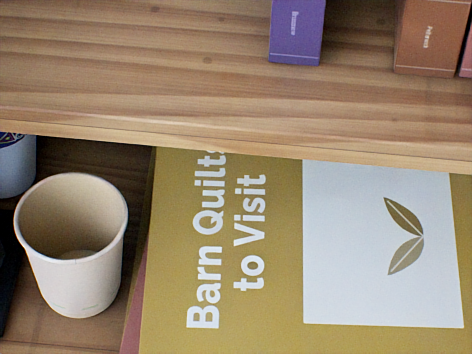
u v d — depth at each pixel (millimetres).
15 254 946
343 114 615
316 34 615
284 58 630
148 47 635
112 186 891
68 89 615
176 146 620
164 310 846
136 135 615
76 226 936
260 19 651
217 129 607
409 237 894
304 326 844
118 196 886
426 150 608
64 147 1027
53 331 921
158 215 894
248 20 651
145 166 1019
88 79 620
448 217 906
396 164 618
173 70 626
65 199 912
